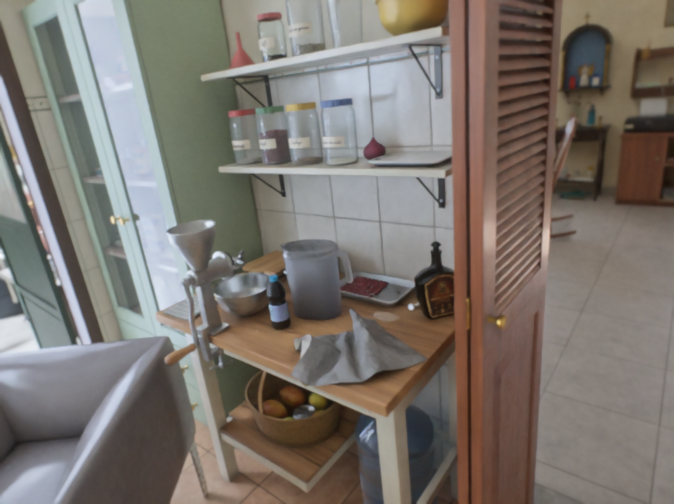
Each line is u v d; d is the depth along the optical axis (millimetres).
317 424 1527
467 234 830
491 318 879
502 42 793
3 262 3504
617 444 1750
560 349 2385
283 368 1134
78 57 1636
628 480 1595
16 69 1838
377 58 1311
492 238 841
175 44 1501
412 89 1275
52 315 2417
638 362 2211
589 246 3696
